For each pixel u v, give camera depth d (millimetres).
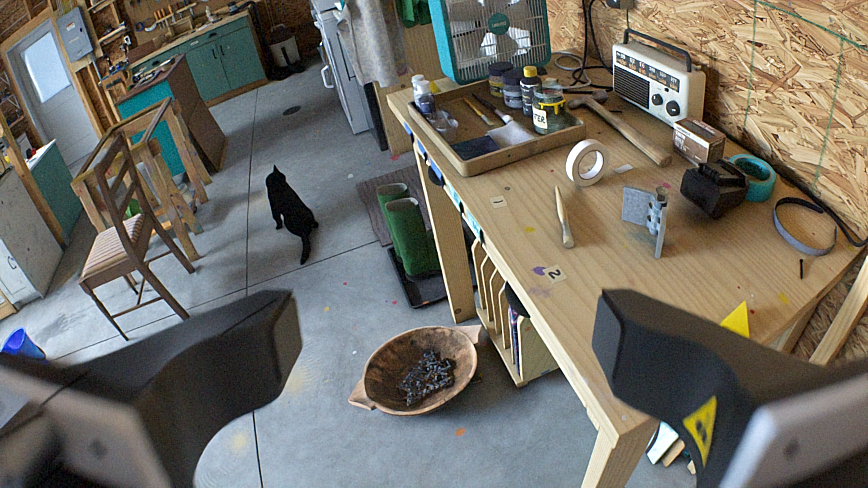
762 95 669
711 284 544
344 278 2056
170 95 2704
